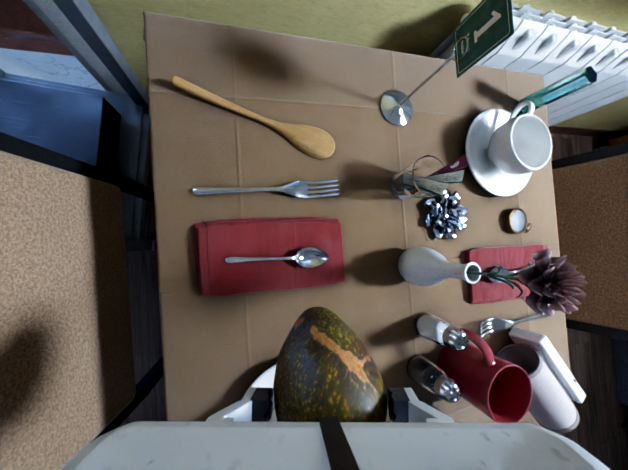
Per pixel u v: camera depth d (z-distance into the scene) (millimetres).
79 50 702
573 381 447
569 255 604
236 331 350
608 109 1355
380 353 410
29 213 282
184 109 344
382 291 416
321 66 402
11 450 246
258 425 117
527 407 367
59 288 310
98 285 371
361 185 413
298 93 389
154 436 111
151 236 981
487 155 480
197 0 597
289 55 388
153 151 331
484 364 372
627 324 527
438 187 341
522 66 729
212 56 356
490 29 268
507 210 500
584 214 577
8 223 260
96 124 678
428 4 650
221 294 336
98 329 364
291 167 382
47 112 649
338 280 383
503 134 424
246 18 653
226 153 356
